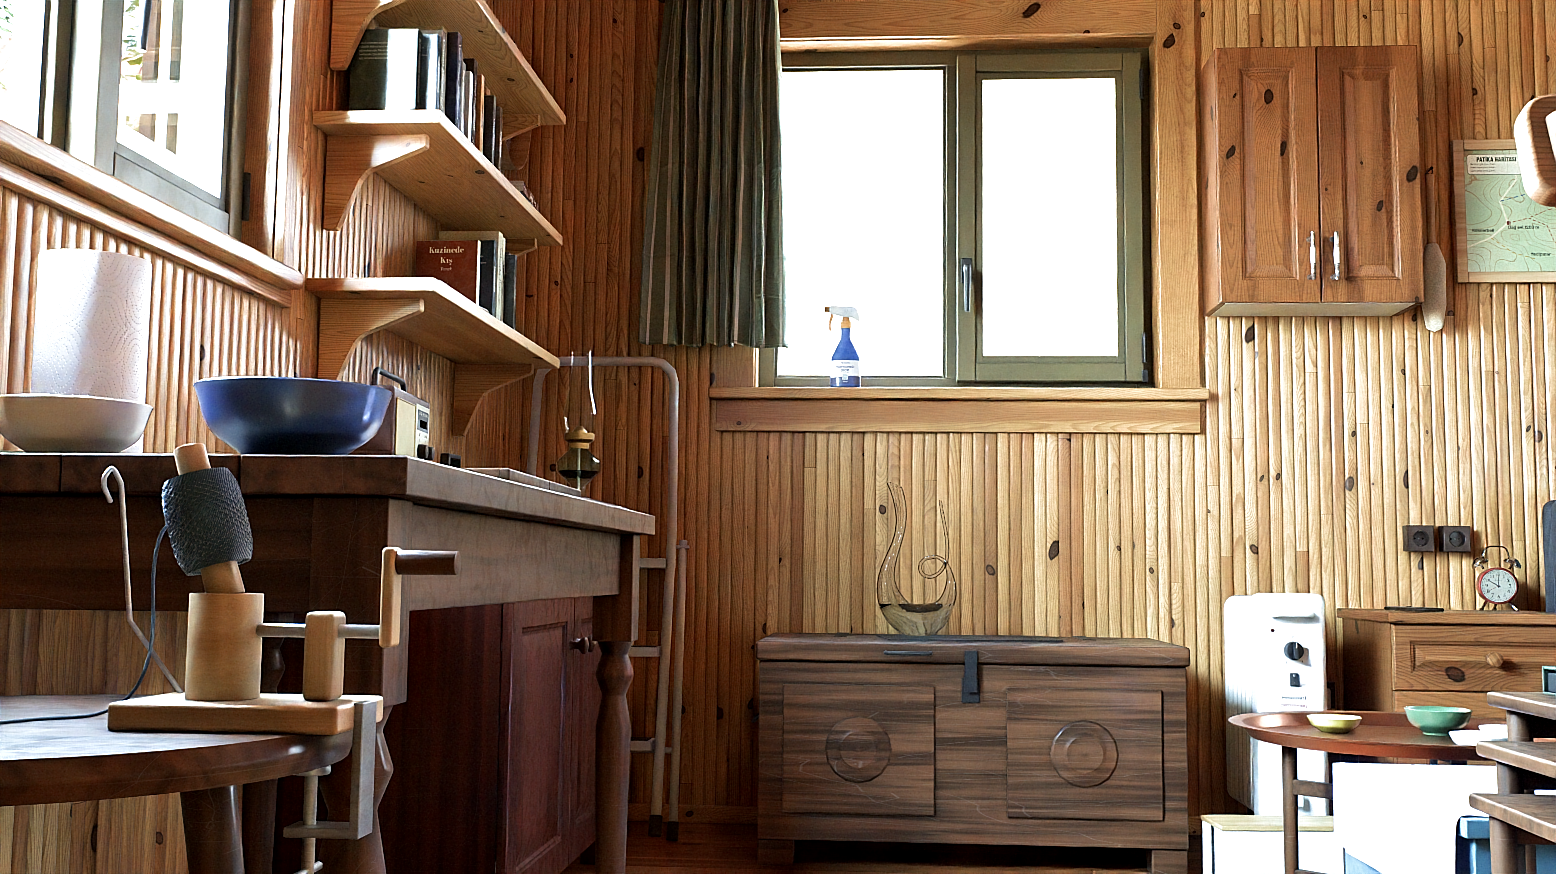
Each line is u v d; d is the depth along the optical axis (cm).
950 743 332.6
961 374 400.5
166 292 211.7
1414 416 387.0
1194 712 384.2
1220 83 378.5
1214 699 384.1
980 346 401.6
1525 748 170.4
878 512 394.9
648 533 224.3
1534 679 340.0
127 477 113.0
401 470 111.5
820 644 335.5
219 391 116.5
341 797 112.3
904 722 333.1
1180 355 390.9
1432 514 384.4
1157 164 397.5
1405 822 202.0
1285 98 377.5
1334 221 373.2
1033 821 329.7
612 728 220.6
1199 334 393.0
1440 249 390.9
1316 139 375.4
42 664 181.2
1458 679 341.3
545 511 156.6
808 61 416.3
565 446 402.7
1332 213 373.4
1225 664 376.4
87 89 200.8
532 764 259.8
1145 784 328.1
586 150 410.4
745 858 342.0
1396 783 215.3
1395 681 342.3
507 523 156.2
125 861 201.2
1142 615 387.4
